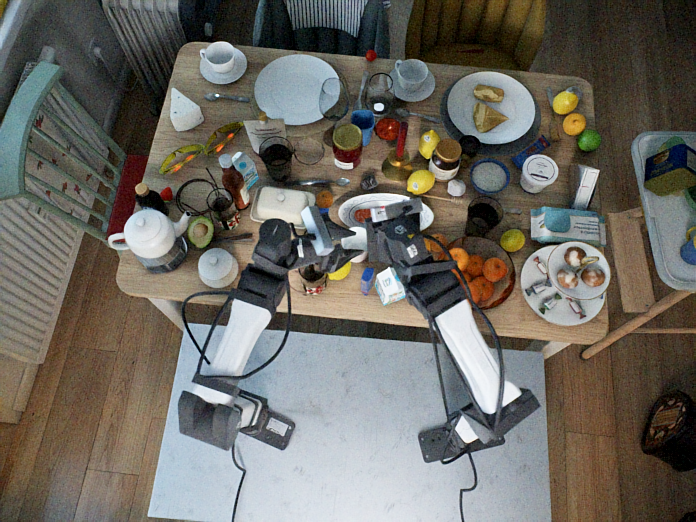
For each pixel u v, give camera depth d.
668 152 1.515
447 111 1.677
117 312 2.221
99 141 2.251
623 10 2.819
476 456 1.318
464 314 0.913
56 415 2.073
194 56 1.753
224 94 1.700
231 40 2.732
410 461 1.313
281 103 1.677
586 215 1.496
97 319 2.210
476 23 2.103
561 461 2.025
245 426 1.164
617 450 2.041
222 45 1.695
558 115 1.679
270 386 1.375
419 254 0.926
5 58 1.718
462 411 0.997
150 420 2.069
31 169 1.817
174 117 1.588
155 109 2.510
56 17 2.041
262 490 1.288
